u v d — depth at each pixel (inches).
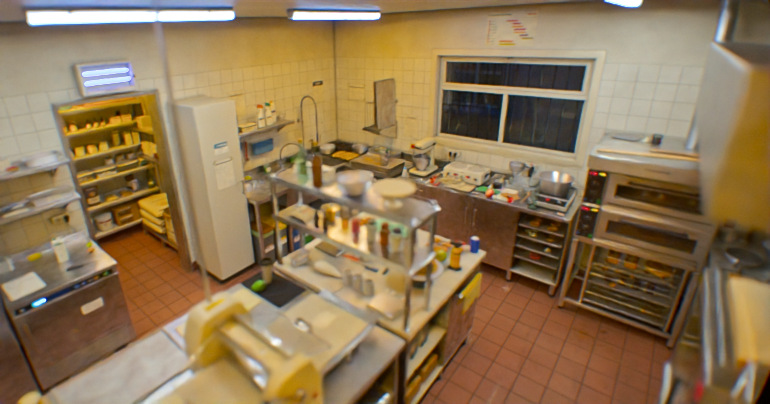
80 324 115.57
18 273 115.66
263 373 63.13
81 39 123.73
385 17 187.73
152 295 160.26
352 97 216.33
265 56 180.76
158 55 143.63
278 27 182.62
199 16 100.35
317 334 80.82
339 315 86.03
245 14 147.45
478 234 160.94
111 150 191.24
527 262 160.80
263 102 185.79
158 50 143.21
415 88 188.51
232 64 168.45
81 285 113.37
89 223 137.54
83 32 123.70
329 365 74.15
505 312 142.56
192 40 152.30
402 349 90.01
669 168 104.48
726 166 39.39
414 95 190.10
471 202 158.73
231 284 165.68
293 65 194.80
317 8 131.97
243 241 167.44
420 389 106.02
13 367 104.00
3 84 111.22
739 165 38.62
